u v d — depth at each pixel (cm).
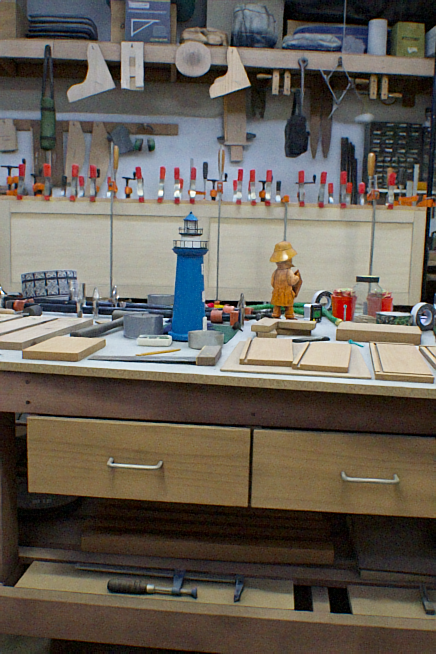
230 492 128.7
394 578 144.7
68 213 302.3
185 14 446.7
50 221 303.4
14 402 132.4
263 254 305.5
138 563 149.9
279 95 484.6
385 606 134.3
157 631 132.1
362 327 173.0
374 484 125.6
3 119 469.1
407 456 124.2
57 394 131.2
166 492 130.1
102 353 142.5
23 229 303.9
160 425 128.3
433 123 297.4
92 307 204.7
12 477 145.9
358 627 127.6
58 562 150.7
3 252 304.9
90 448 130.3
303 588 186.5
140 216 303.0
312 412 126.6
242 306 185.4
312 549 150.9
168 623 131.6
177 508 171.9
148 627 132.2
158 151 484.7
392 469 124.8
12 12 409.9
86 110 476.9
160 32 415.8
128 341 159.7
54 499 176.1
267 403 127.2
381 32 424.6
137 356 137.1
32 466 132.2
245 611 131.4
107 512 168.3
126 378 126.7
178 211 302.1
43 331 159.7
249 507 178.8
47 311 208.5
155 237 304.4
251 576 146.5
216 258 305.8
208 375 123.6
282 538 157.1
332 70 426.1
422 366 130.3
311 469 126.4
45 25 414.1
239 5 424.4
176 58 416.0
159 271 306.7
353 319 214.3
